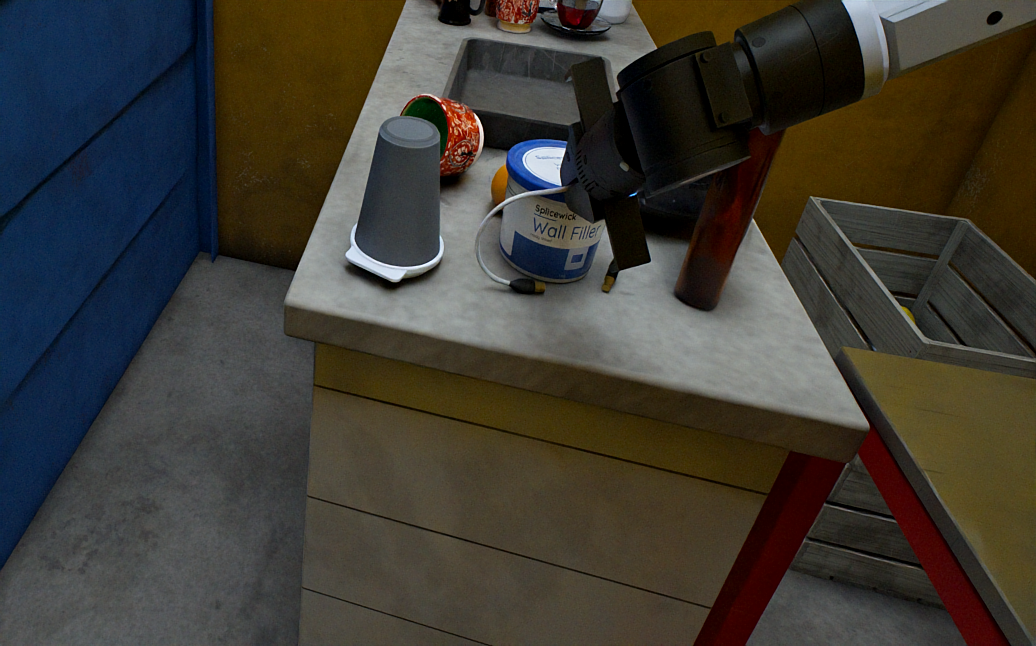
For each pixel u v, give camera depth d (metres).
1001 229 1.537
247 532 1.525
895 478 0.552
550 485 0.722
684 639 0.765
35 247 1.373
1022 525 0.488
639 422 0.659
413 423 0.736
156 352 1.975
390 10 1.865
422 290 0.694
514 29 1.382
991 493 0.510
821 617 1.414
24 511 1.489
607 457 0.687
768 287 0.718
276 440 1.734
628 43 1.355
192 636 1.340
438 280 0.709
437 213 0.694
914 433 0.554
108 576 1.432
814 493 0.679
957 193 1.683
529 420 0.693
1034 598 0.444
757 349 0.639
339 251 0.745
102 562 1.456
